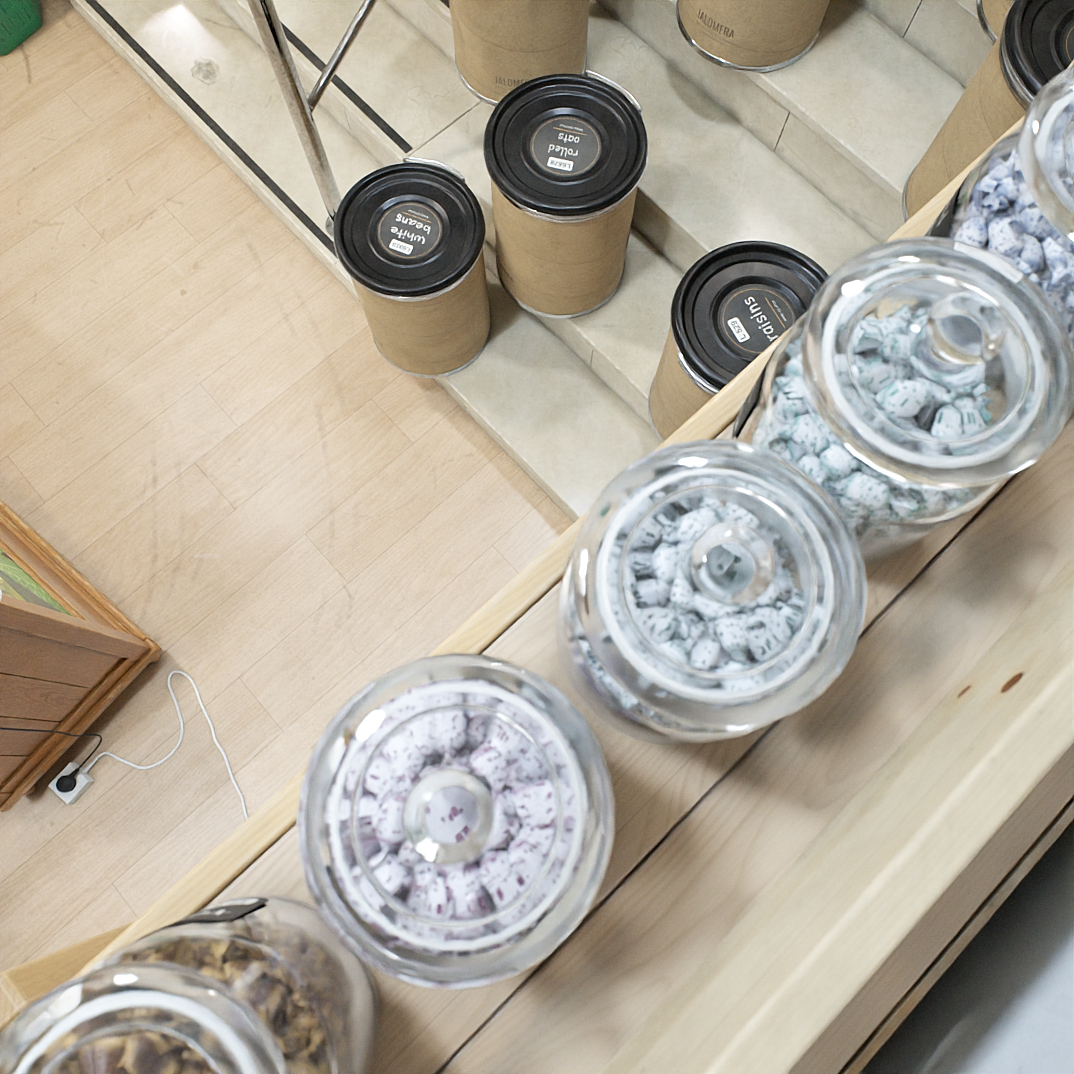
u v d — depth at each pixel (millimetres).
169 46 2480
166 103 2642
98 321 2435
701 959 420
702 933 423
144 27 2497
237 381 2388
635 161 1673
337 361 2408
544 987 416
